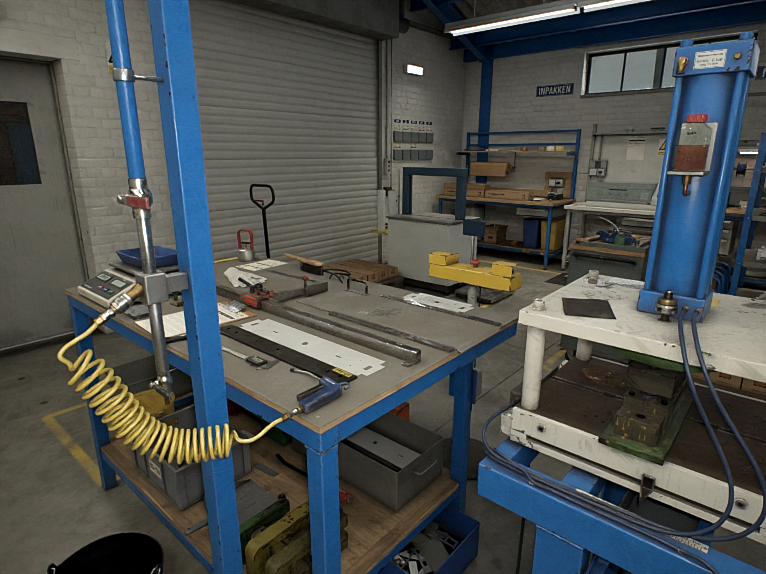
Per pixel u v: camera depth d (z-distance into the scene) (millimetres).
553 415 1128
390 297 1819
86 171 3732
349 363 1263
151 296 866
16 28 3263
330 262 5801
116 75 774
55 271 3910
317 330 1499
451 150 7442
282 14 4691
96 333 4073
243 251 2435
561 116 6547
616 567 1539
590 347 1415
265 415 1110
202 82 4267
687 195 978
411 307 1713
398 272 5487
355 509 1749
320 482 1016
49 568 1473
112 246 3970
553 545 1026
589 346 1412
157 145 4097
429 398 3002
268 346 1354
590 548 968
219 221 4601
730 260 5620
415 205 6991
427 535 1843
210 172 4453
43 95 3645
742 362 827
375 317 1608
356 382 1160
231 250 4760
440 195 7112
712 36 5337
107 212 3896
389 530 1652
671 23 5477
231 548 1107
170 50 813
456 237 5022
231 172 4615
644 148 5915
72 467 2339
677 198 993
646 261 3058
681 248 1004
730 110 908
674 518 1178
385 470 1723
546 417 1120
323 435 989
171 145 862
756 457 973
